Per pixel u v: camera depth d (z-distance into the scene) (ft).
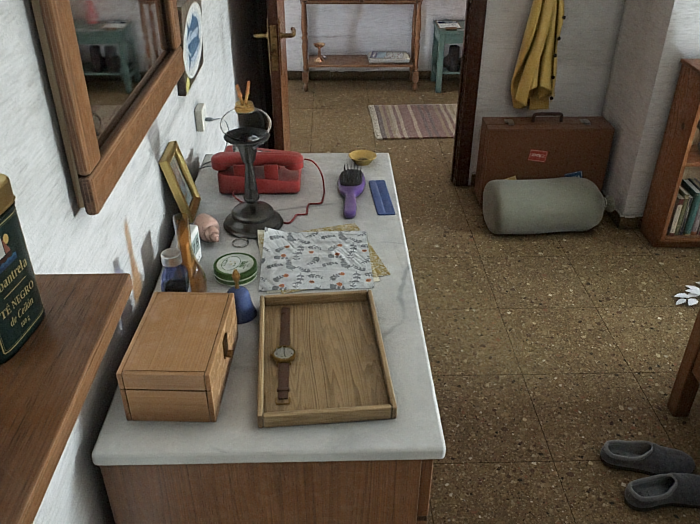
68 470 2.993
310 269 4.360
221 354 3.332
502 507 6.462
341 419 3.228
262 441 3.141
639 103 10.308
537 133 10.956
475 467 6.869
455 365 8.185
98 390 3.388
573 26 10.966
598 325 8.872
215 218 4.948
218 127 7.104
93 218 3.343
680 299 9.326
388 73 17.575
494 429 7.309
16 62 2.537
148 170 4.361
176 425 3.221
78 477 3.109
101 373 3.434
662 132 10.215
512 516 6.378
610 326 8.855
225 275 4.164
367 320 3.899
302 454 3.103
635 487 6.579
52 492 2.820
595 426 7.356
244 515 3.411
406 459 3.147
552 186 10.637
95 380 3.347
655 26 9.772
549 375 8.045
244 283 4.213
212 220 4.653
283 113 8.833
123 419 3.251
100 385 3.418
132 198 4.004
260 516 3.419
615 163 11.204
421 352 3.687
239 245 4.628
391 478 3.302
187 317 3.447
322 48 17.214
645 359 8.302
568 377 8.018
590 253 10.397
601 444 7.139
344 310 3.979
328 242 4.649
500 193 10.518
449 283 9.676
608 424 7.382
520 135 10.965
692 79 9.348
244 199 4.732
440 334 8.690
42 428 1.515
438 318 8.976
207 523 3.434
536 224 10.543
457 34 16.069
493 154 11.126
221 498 3.339
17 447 1.468
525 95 10.943
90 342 1.771
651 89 9.917
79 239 3.155
